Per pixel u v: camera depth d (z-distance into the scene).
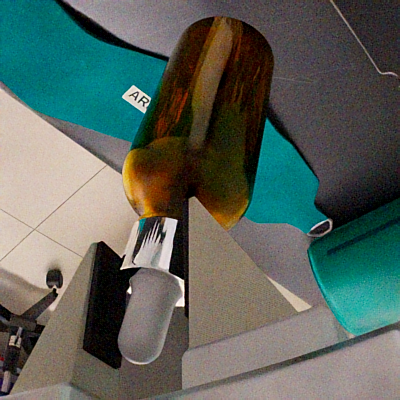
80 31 0.369
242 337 0.070
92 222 1.390
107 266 0.112
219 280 0.084
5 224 1.394
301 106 0.445
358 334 0.585
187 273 0.091
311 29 0.385
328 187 0.524
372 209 0.553
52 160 1.210
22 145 1.170
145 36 0.388
